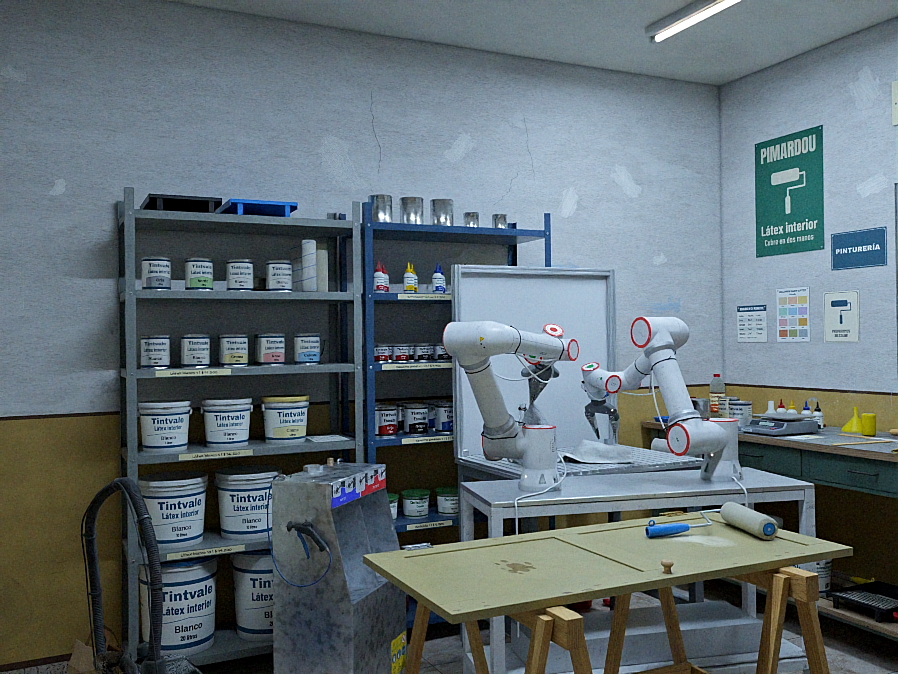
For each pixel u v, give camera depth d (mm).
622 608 2616
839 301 4121
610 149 4503
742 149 4682
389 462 3933
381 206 3638
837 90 4127
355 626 2855
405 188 3986
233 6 3594
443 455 4054
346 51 3868
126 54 3460
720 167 4834
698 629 2873
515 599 1850
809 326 4282
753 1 3629
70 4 3373
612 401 3954
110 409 3415
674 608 2698
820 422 3938
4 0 3274
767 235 4521
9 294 3266
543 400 3823
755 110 4596
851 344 4065
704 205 4780
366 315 3519
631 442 4538
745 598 3247
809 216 4275
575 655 1868
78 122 3379
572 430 3889
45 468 3311
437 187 4059
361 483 3089
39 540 3300
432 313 4039
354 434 3734
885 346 3904
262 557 3354
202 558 3255
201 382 3570
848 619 3445
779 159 4445
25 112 3298
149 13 3501
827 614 3608
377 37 3935
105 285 3413
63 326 3345
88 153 3393
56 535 3326
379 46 3939
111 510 3412
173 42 3540
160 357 3200
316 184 3798
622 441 4513
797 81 4342
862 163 4004
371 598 2973
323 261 3585
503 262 4211
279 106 3730
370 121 3914
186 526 3253
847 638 3660
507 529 4201
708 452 2975
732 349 4762
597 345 3957
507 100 4233
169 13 3535
